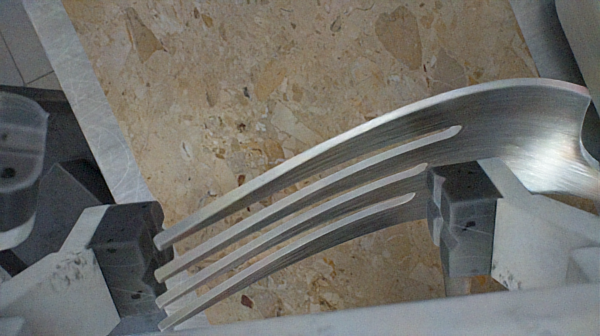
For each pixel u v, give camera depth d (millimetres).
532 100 100
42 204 1006
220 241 83
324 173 352
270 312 366
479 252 97
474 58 334
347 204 107
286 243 360
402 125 88
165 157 364
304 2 342
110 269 95
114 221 99
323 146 79
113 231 96
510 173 98
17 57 1322
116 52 360
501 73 333
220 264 92
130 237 94
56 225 1007
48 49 368
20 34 1315
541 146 113
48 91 1022
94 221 100
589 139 333
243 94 353
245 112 354
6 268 561
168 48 356
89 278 92
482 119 102
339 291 359
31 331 77
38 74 1320
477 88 91
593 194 120
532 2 329
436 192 103
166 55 356
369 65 342
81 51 366
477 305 59
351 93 345
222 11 349
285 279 362
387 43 339
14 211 68
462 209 92
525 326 54
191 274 370
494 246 96
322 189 93
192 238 367
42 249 1016
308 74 347
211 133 358
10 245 73
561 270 84
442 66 336
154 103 361
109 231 96
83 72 367
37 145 71
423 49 337
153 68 358
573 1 279
